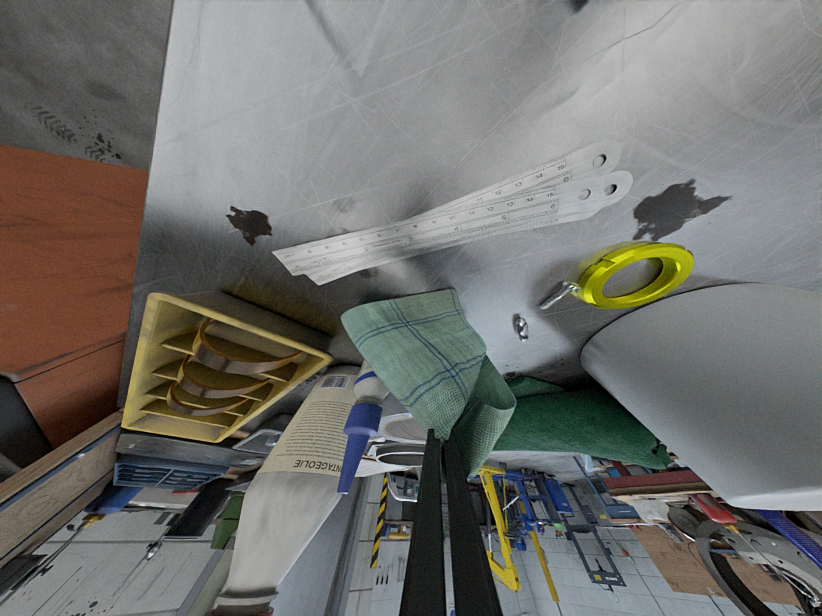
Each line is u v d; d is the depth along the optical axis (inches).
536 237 4.21
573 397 7.20
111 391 11.79
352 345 6.72
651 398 4.61
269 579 3.35
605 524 164.62
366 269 4.77
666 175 3.46
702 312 4.47
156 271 4.87
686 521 37.05
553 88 2.80
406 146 3.24
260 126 3.10
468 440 3.01
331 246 3.87
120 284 9.91
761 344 3.58
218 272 4.87
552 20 2.43
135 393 6.96
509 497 220.40
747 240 4.20
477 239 4.22
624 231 4.10
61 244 9.69
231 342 6.46
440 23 2.46
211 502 22.07
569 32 2.49
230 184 3.63
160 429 9.83
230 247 4.44
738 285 4.77
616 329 5.62
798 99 2.85
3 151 11.38
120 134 27.58
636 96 2.84
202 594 94.90
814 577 28.44
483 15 2.41
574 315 5.69
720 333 4.03
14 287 7.71
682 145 3.19
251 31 2.51
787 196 3.65
